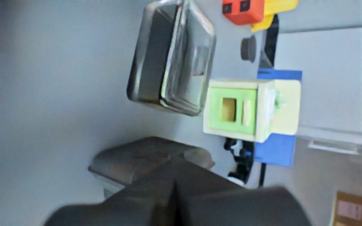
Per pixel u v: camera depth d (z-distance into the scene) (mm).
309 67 1442
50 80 159
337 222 3562
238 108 332
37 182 158
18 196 149
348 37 1354
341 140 1301
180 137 312
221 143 443
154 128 262
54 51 159
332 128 1331
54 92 162
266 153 959
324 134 1347
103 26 191
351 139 1275
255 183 4066
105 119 202
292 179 3991
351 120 1288
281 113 354
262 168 4278
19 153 147
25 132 148
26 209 154
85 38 178
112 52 201
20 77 143
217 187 63
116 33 203
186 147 210
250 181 3736
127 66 218
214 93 350
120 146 203
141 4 225
